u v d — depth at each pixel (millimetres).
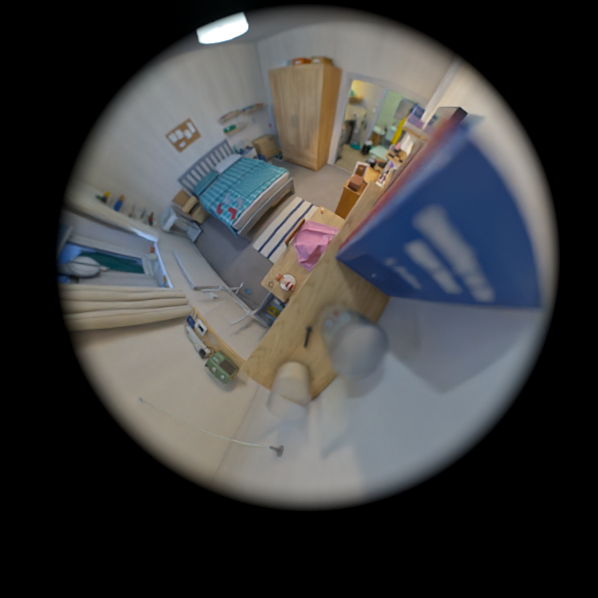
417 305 136
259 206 1560
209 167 1516
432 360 62
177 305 553
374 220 90
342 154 2501
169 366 237
